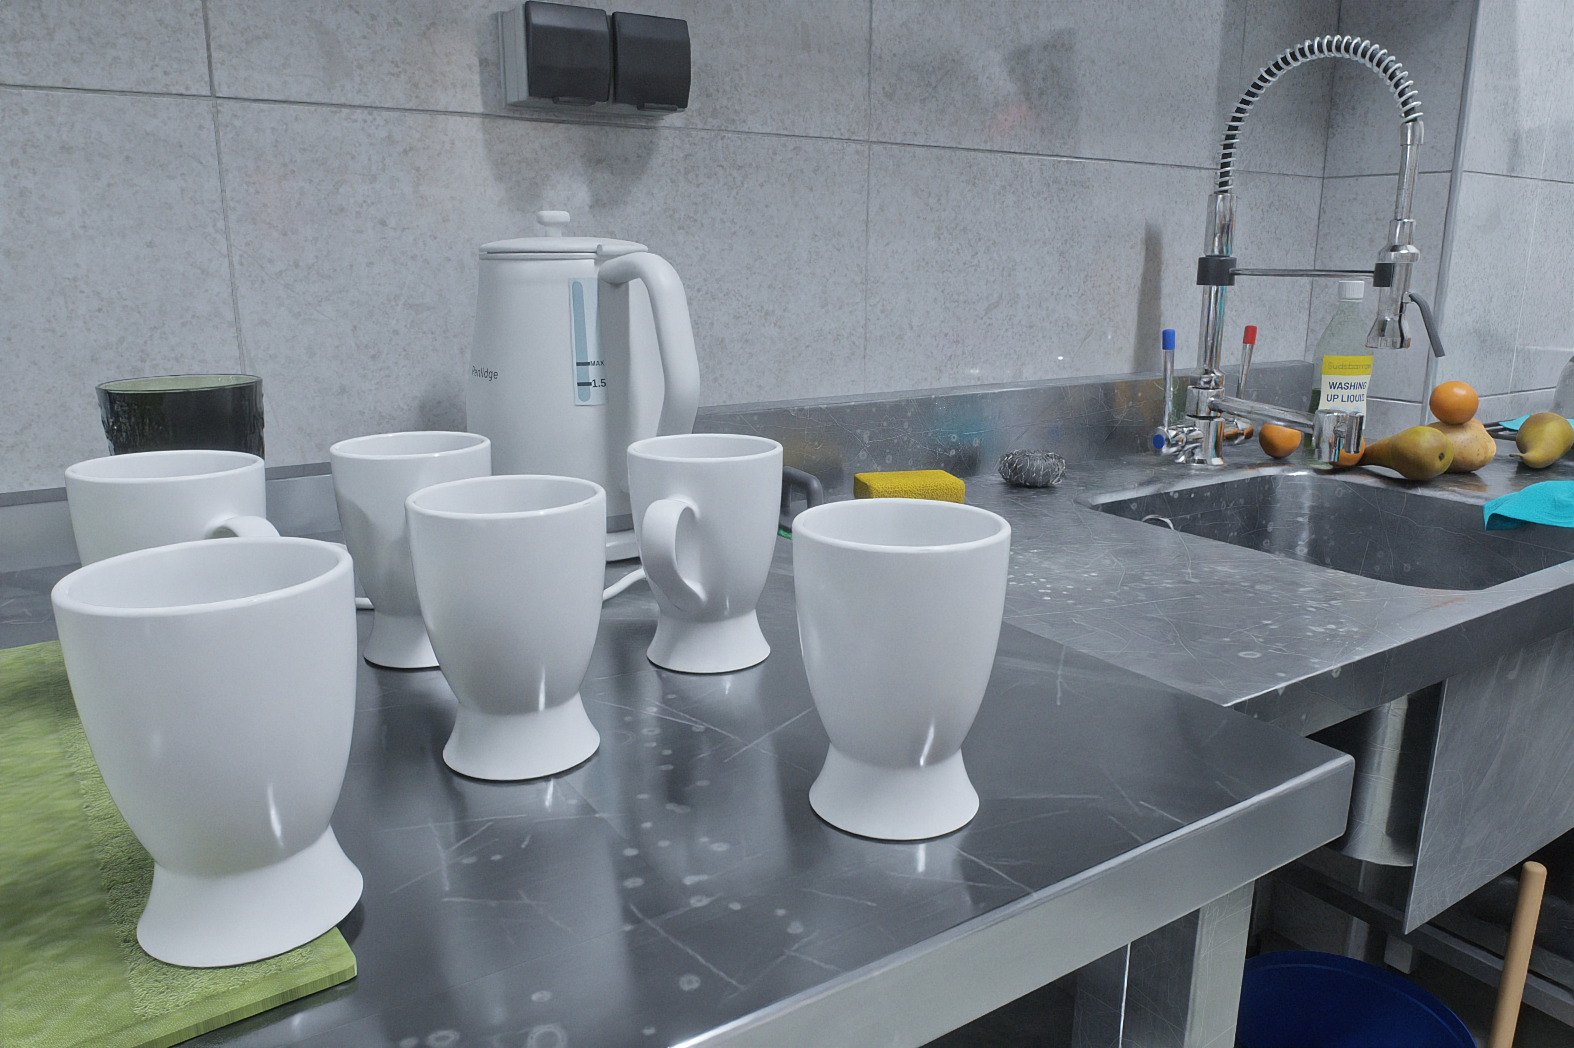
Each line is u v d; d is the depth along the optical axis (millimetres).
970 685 399
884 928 355
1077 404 1320
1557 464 1351
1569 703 937
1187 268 1424
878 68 1103
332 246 859
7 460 769
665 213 1009
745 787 450
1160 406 1405
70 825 406
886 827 409
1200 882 427
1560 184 1553
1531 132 1478
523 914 361
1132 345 1395
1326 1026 1368
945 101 1157
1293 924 1746
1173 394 1415
